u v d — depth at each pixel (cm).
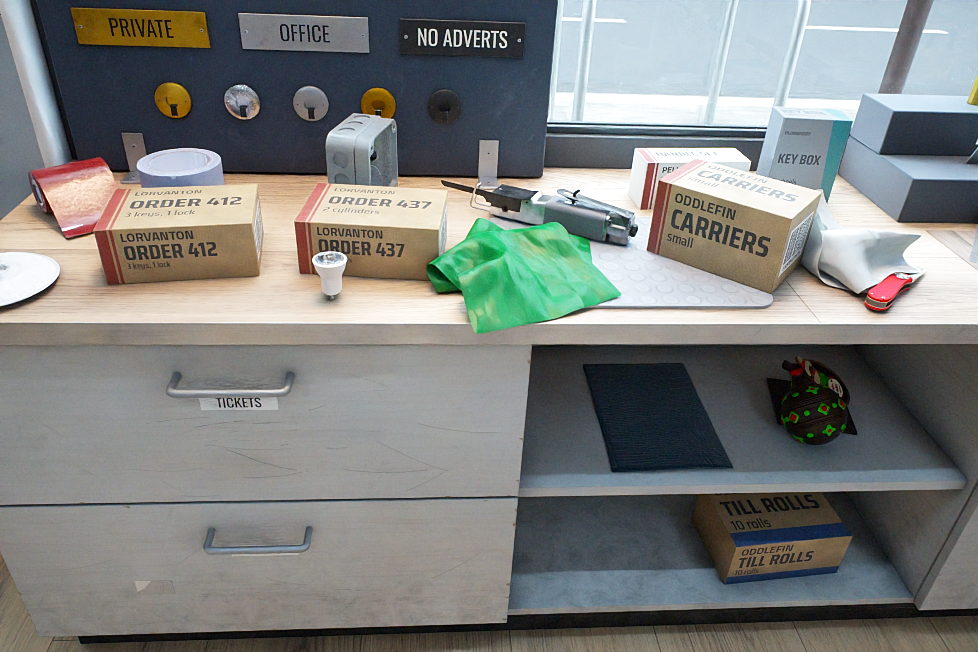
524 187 116.9
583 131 123.1
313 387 87.4
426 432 92.3
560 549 125.3
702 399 121.5
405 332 82.5
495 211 104.8
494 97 112.3
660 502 135.5
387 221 87.6
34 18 107.5
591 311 85.8
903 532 122.7
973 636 126.0
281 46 106.0
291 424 90.2
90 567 101.3
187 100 109.0
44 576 101.7
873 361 131.0
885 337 87.3
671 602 117.3
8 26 100.8
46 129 110.9
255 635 119.4
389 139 107.8
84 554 99.9
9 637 118.1
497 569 107.1
